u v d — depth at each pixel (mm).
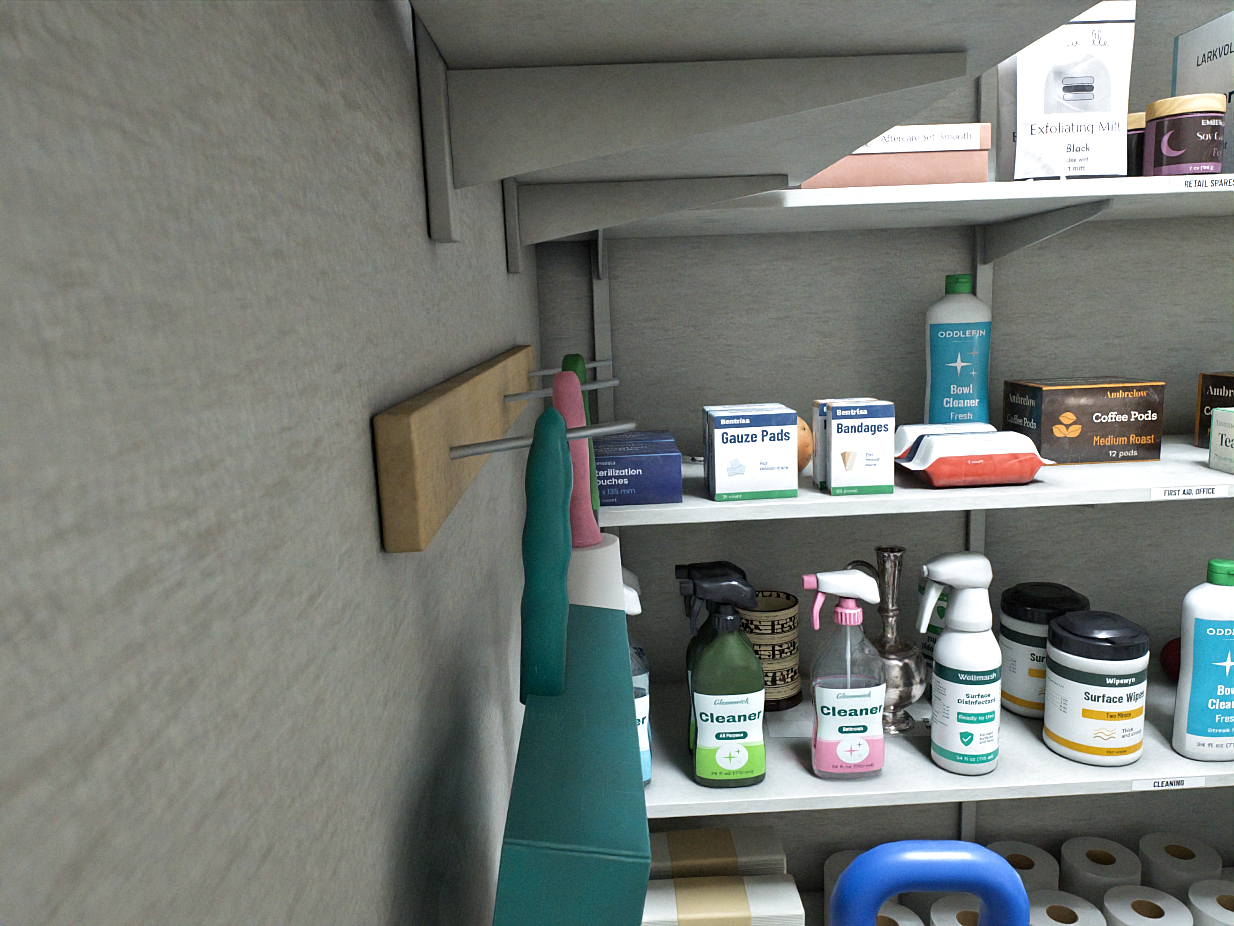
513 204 848
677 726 1282
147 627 157
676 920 1155
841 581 1084
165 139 172
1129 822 1515
